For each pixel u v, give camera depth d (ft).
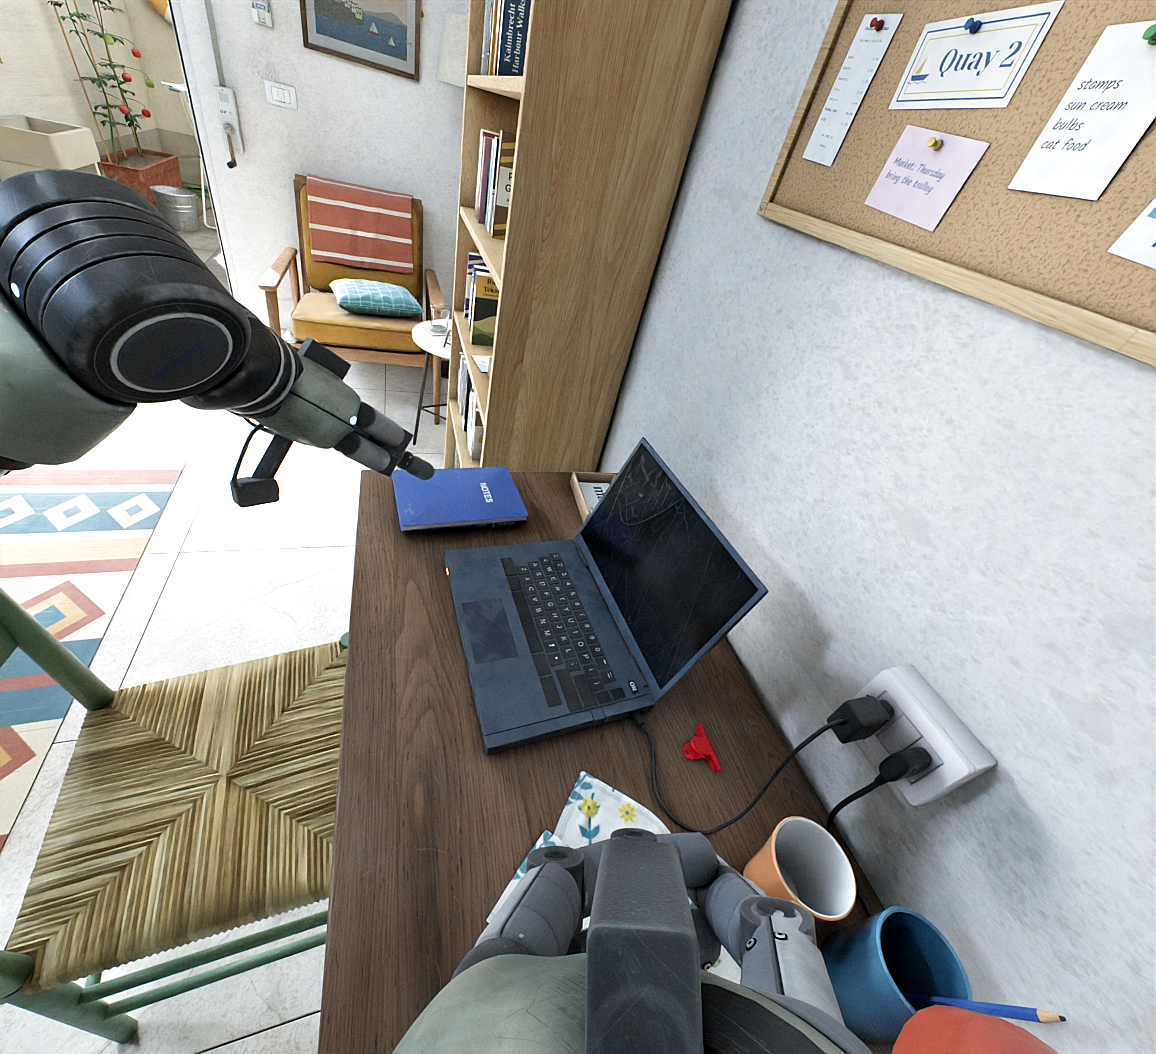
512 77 2.633
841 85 1.813
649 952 0.200
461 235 4.911
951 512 1.510
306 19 6.477
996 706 1.405
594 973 0.200
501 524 2.759
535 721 1.872
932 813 1.580
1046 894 1.303
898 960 1.498
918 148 1.553
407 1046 0.254
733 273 2.459
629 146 2.642
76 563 4.664
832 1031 0.250
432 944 1.363
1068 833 1.258
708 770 1.935
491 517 2.666
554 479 3.265
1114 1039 1.183
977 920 1.461
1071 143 1.203
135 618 4.391
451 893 1.459
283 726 2.606
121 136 13.195
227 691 2.668
